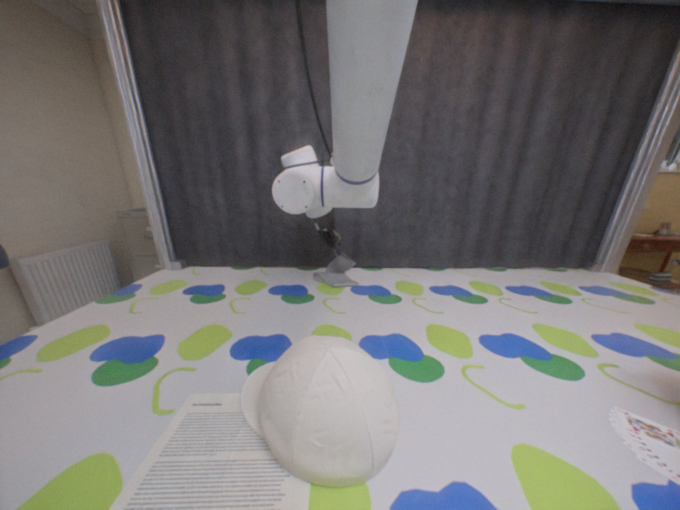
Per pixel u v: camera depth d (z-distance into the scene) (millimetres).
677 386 390
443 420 324
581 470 269
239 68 734
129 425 309
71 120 1718
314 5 688
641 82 777
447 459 277
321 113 775
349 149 379
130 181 2185
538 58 748
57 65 1629
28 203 1475
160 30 695
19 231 1433
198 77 738
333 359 281
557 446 294
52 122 1601
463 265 971
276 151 814
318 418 245
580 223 938
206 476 256
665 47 754
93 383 374
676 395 372
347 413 246
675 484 258
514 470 268
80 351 444
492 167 843
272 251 917
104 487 246
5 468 260
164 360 426
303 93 761
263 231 890
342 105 310
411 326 547
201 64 729
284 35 709
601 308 650
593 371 419
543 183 870
